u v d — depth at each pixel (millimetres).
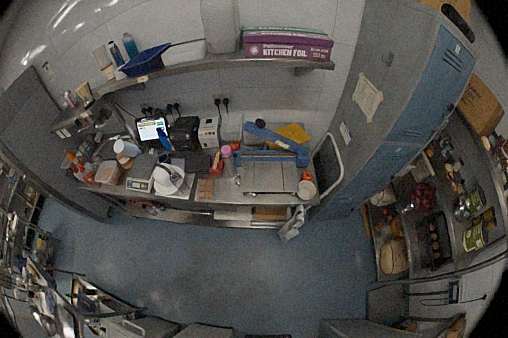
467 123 304
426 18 145
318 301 1096
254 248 1463
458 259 267
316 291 1157
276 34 452
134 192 874
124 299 1122
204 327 916
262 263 1374
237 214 1409
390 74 418
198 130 944
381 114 523
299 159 825
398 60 352
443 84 253
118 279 1251
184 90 932
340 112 907
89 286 979
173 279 1305
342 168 889
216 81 882
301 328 961
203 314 1106
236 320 1068
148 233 1585
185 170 890
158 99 982
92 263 1318
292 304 1117
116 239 1531
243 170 830
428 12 123
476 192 305
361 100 659
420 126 436
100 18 453
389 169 714
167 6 504
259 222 1330
